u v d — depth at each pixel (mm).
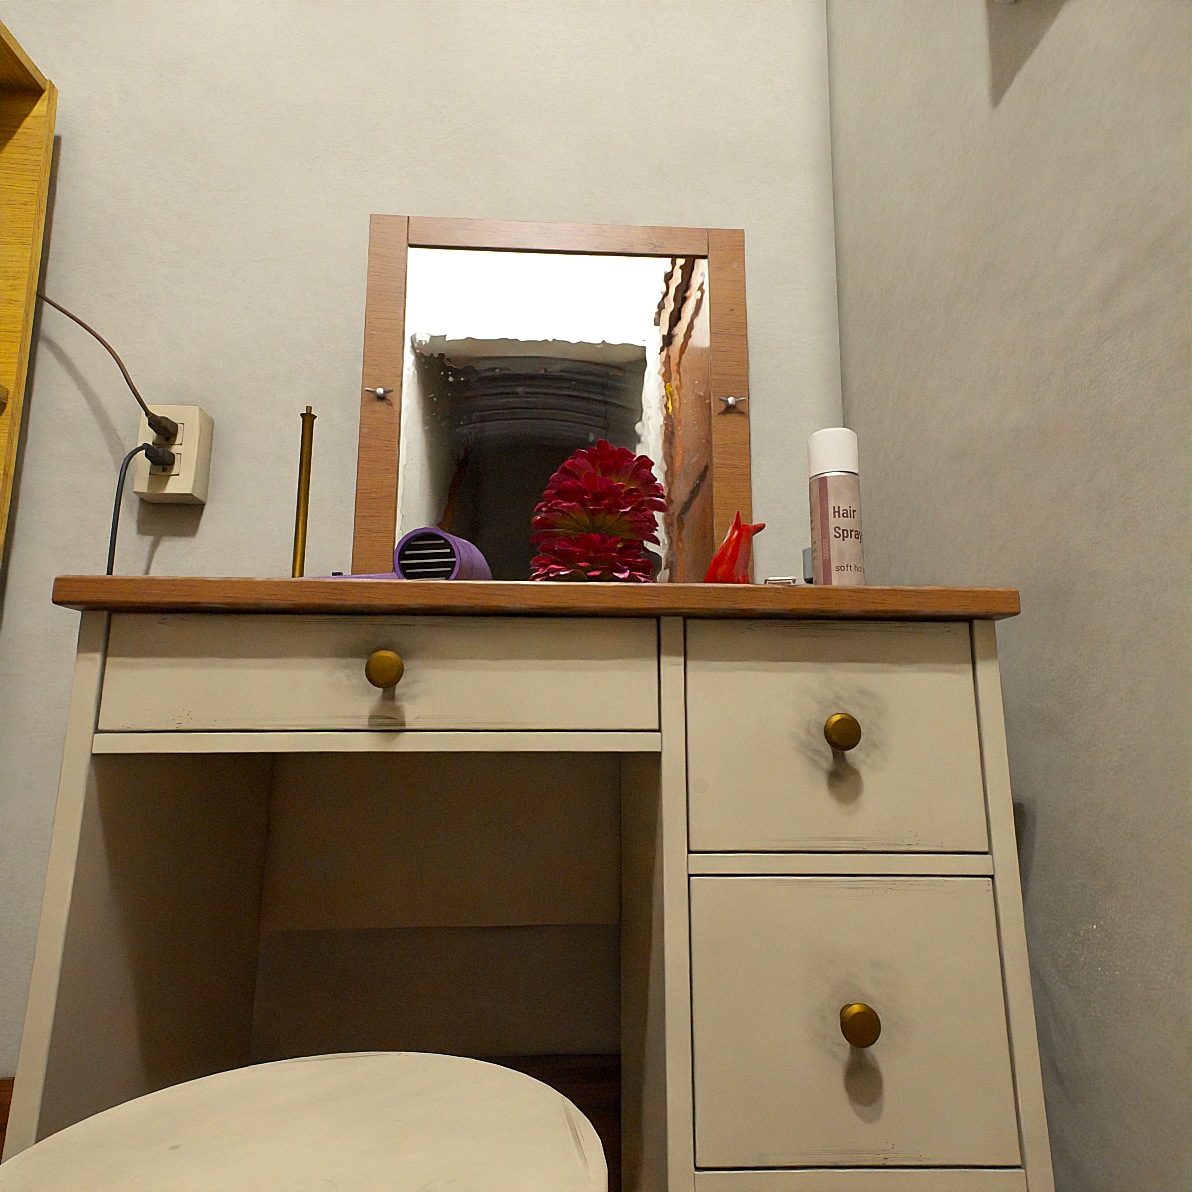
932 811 608
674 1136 556
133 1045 653
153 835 673
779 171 1187
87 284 1095
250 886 887
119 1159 385
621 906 937
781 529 1089
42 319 1082
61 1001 557
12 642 1006
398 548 650
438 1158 380
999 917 596
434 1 1203
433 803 949
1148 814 546
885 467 975
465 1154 383
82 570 1027
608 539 660
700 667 617
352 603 589
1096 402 601
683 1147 556
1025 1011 584
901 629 632
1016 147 715
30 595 1018
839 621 630
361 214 1137
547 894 938
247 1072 476
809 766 608
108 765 604
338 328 1104
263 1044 942
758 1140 561
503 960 972
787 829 599
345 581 592
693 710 611
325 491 1063
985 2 777
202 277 1106
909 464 910
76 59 1152
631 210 1162
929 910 595
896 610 612
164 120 1144
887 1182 561
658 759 620
